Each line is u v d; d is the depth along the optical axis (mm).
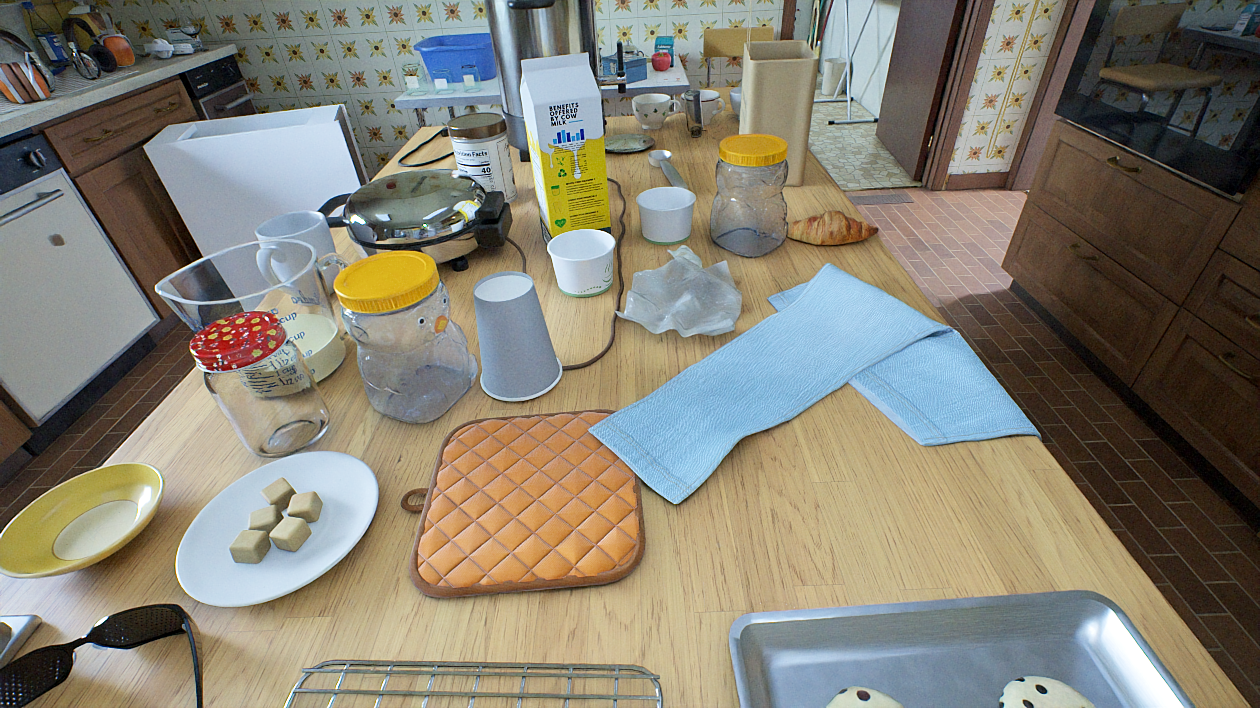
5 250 1753
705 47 2713
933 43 3099
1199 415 1547
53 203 1903
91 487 520
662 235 875
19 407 1774
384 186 846
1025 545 452
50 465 1859
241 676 400
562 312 749
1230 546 1440
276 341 510
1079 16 2705
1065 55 2803
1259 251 1374
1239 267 1422
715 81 2907
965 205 3086
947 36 2933
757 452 541
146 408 2064
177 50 2524
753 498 500
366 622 427
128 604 447
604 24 2750
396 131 3030
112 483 525
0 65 1842
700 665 391
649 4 2703
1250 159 1362
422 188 832
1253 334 1397
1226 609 1316
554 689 384
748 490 507
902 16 3546
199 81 2567
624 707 373
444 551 459
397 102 2361
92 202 2049
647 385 626
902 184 3352
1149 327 1682
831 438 551
